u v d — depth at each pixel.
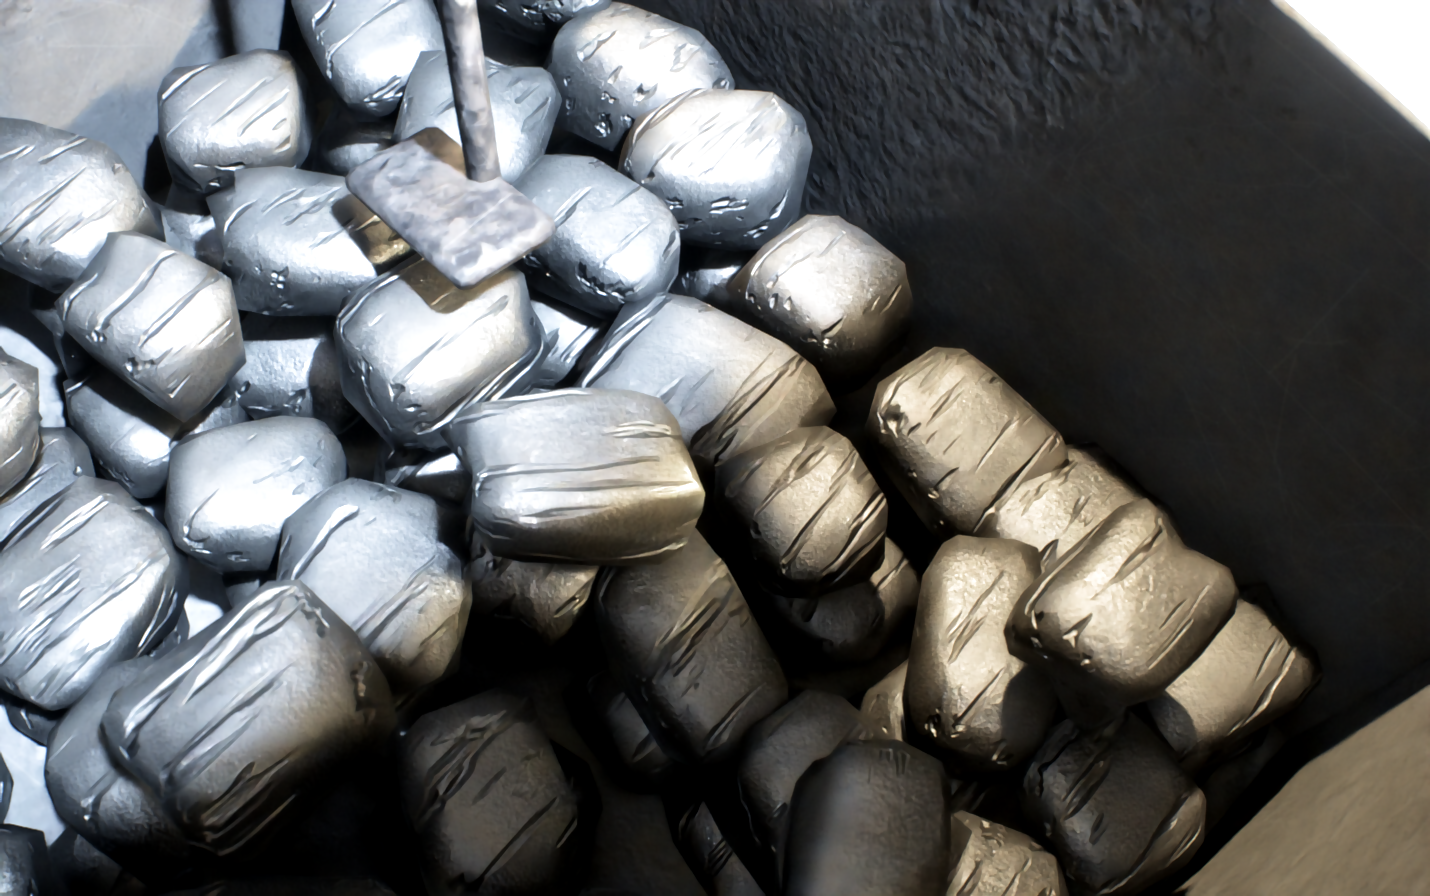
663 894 0.398
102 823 0.311
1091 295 0.410
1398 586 0.374
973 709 0.359
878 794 0.289
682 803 0.380
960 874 0.339
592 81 0.443
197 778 0.275
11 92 0.399
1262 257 0.350
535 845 0.320
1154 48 0.340
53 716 0.363
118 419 0.401
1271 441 0.384
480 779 0.321
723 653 0.345
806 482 0.376
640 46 0.444
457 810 0.317
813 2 0.432
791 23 0.447
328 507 0.345
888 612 0.412
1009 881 0.340
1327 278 0.337
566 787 0.328
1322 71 0.305
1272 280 0.352
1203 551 0.433
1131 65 0.349
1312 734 0.427
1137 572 0.324
